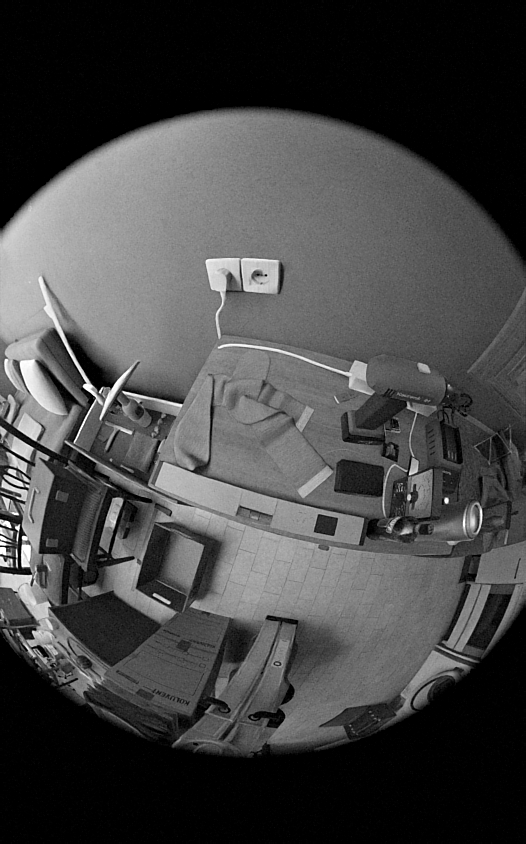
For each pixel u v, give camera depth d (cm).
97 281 38.6
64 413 81.8
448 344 28.1
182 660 34.7
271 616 76.3
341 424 37.5
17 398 104.9
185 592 83.5
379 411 26.7
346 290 31.1
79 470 70.8
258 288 36.8
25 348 53.7
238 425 39.2
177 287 41.1
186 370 77.5
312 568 88.1
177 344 63.4
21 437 44.2
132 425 93.1
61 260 26.3
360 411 31.8
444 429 29.9
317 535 28.4
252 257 30.6
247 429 38.8
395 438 36.3
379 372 20.0
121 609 67.1
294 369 44.3
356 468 31.8
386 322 33.3
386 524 23.6
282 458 35.9
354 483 30.8
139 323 56.5
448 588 62.6
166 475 33.6
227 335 50.3
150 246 29.2
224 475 35.4
